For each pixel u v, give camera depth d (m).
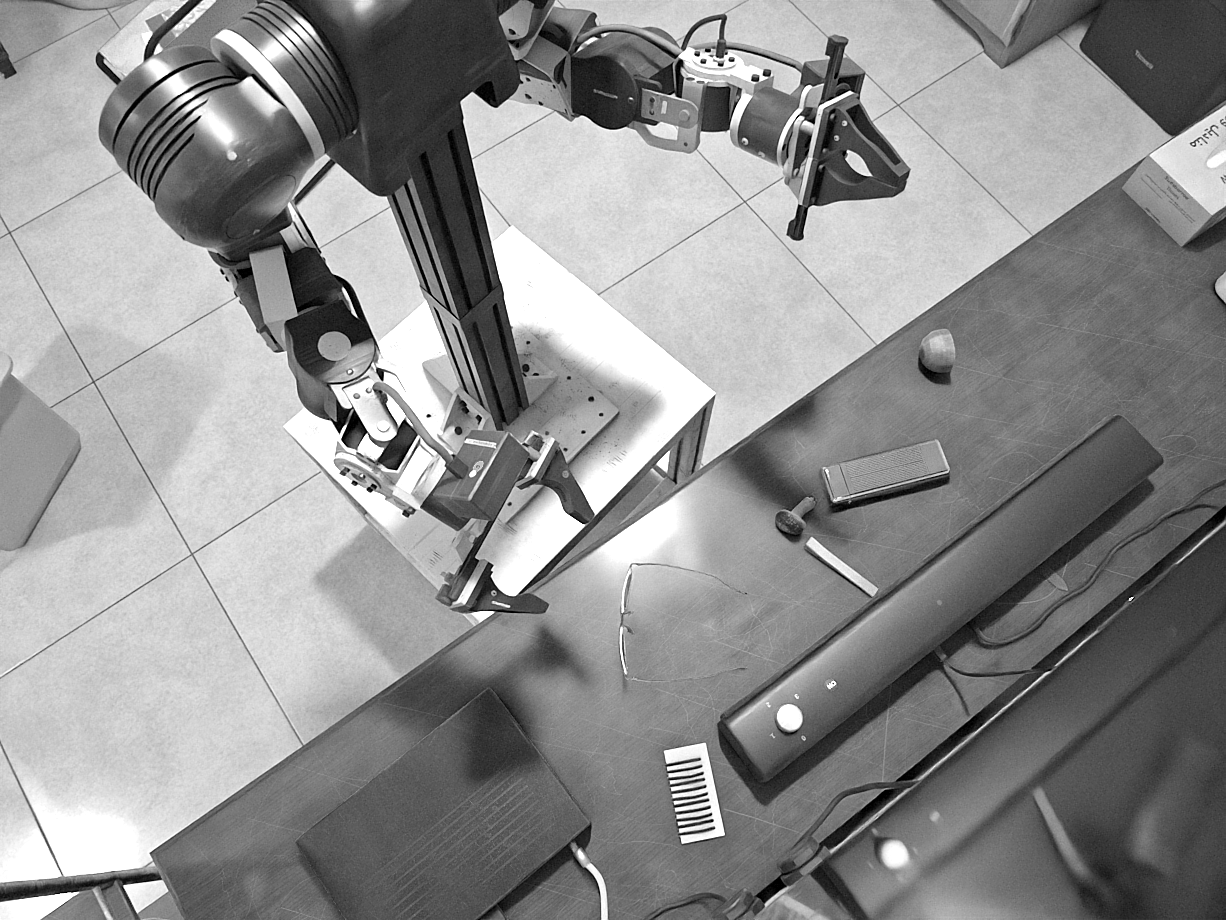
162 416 1.837
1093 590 1.144
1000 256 1.943
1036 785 0.470
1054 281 1.294
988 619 1.134
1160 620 0.613
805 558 1.162
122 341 1.895
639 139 2.054
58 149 2.063
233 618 1.697
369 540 1.746
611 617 1.139
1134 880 0.294
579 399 1.313
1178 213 1.285
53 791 1.596
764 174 2.019
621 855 1.047
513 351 1.149
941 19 2.165
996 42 2.081
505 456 0.754
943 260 1.941
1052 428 1.219
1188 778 0.338
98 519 1.765
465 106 2.090
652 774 1.076
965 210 1.983
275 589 1.715
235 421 1.832
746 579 1.154
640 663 1.120
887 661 1.055
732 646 1.126
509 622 1.138
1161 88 1.995
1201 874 0.266
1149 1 1.908
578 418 1.303
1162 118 2.033
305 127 0.618
